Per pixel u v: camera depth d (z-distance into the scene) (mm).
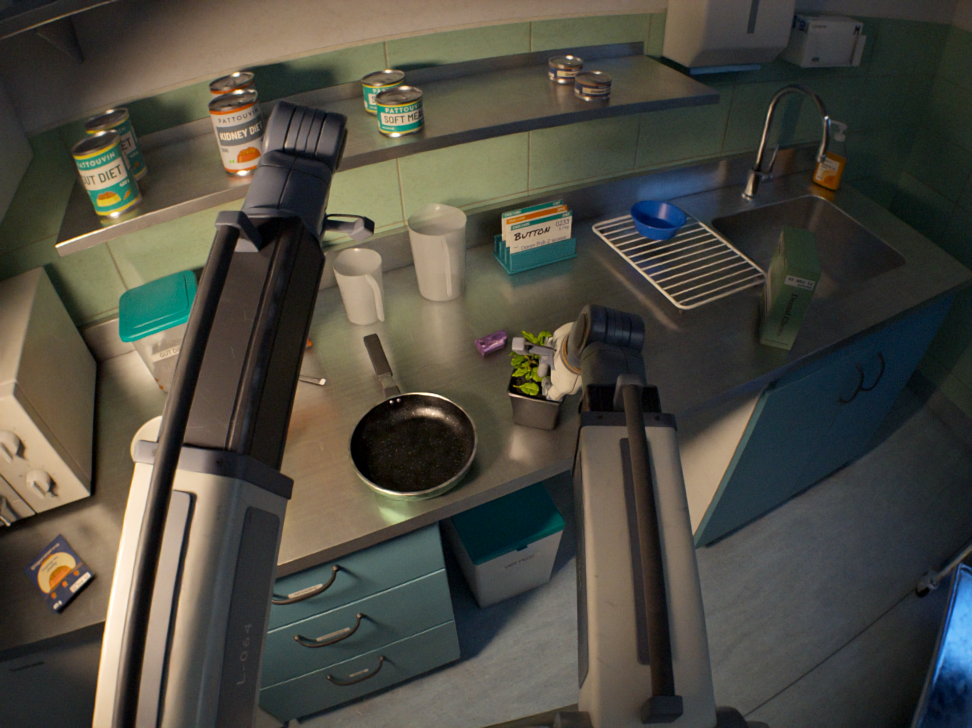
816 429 1478
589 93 994
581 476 501
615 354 594
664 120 1377
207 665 318
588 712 372
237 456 359
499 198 1346
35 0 619
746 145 1541
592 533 448
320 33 947
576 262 1330
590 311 633
